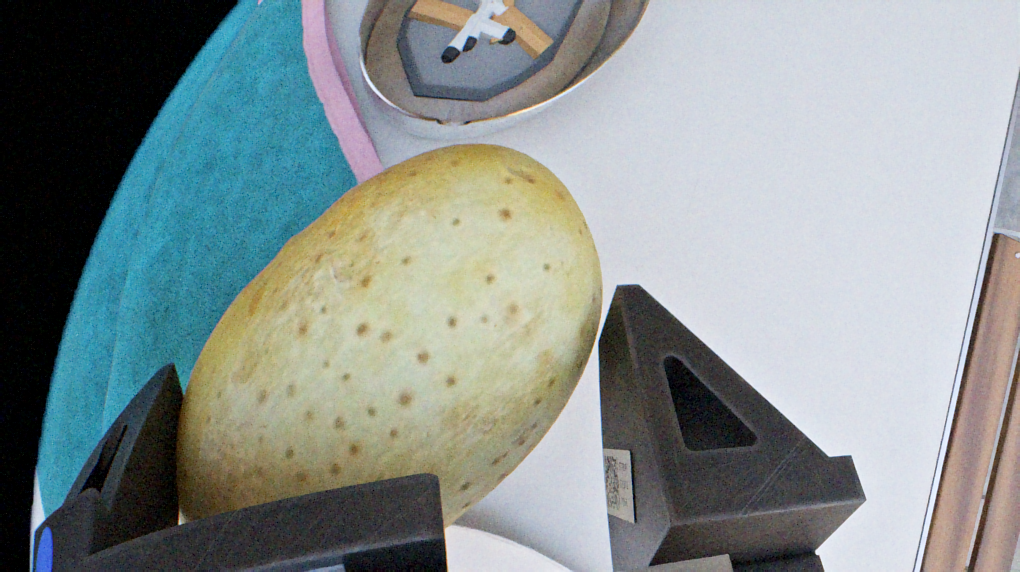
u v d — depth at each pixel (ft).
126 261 0.224
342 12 0.329
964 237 0.899
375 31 0.372
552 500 0.683
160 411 0.205
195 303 0.338
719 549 0.395
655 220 0.657
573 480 0.692
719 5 0.597
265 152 0.341
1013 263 2.176
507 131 0.526
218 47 0.180
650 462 0.357
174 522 0.238
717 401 0.385
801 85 0.694
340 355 0.266
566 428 0.671
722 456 0.369
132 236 0.217
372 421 0.288
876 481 0.932
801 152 0.726
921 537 1.011
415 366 0.292
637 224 0.647
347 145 0.403
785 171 0.723
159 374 0.206
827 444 0.871
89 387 0.232
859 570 0.957
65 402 0.184
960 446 2.266
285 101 0.329
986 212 0.908
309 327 0.254
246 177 0.336
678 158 0.646
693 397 0.394
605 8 0.521
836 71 0.711
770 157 0.706
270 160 0.350
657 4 0.557
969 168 0.869
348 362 0.269
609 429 0.415
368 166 0.424
